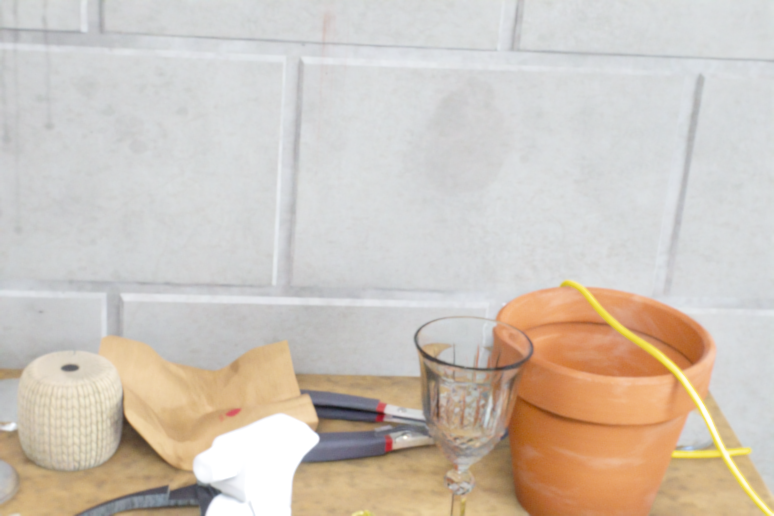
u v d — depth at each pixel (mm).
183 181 1226
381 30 1189
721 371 1338
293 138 1224
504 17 1199
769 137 1252
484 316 1297
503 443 1212
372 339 1297
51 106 1192
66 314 1264
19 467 1133
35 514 1077
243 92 1200
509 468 1177
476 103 1220
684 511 1138
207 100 1200
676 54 1217
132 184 1223
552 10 1194
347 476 1150
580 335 1157
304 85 1202
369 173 1236
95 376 1120
